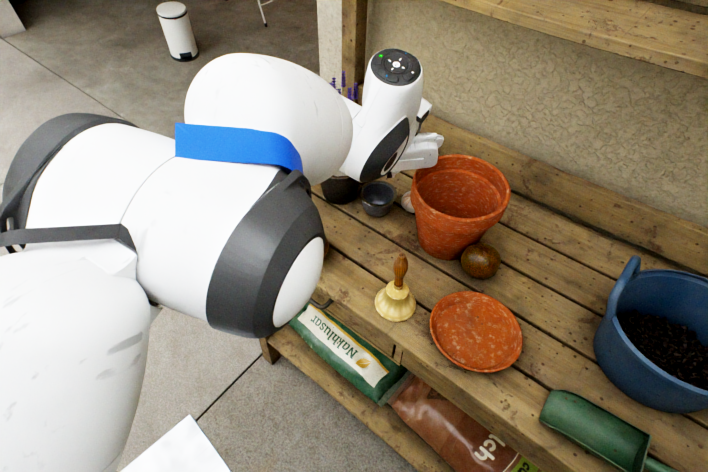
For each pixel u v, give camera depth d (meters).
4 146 2.518
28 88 2.842
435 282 0.947
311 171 0.396
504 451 1.253
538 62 0.969
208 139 0.313
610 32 0.687
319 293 1.057
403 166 0.863
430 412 1.325
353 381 1.442
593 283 0.947
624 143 0.962
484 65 1.045
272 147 0.323
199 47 3.178
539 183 1.060
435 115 1.213
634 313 0.872
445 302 0.893
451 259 0.976
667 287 0.831
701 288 0.808
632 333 0.859
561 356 0.848
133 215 0.281
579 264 0.976
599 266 0.975
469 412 0.927
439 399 1.336
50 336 0.230
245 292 0.271
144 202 0.281
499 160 1.090
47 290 0.239
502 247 1.005
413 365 0.964
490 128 1.131
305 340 1.541
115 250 0.277
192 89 0.341
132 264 0.278
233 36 3.274
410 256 0.989
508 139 1.118
